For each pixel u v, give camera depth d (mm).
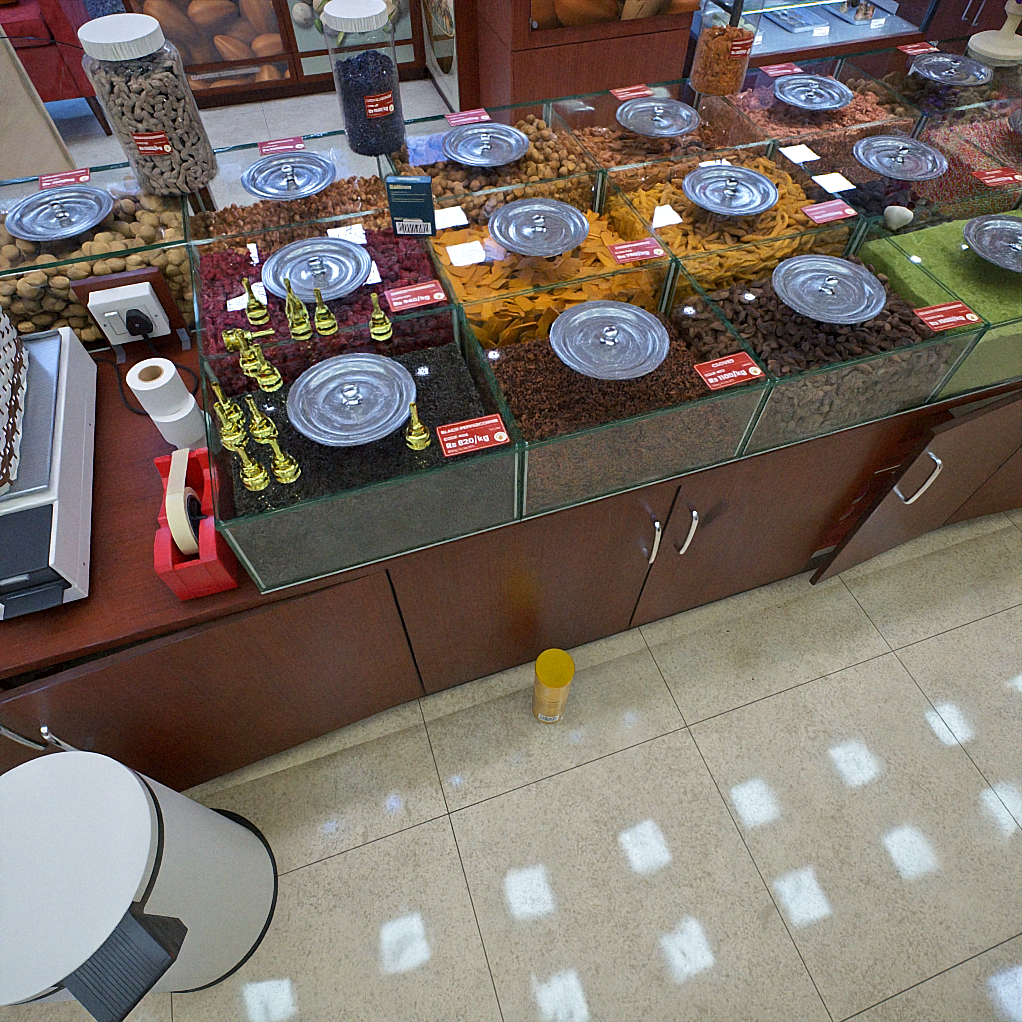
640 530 1226
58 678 930
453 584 1151
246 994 1267
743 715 1589
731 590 1661
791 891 1374
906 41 3010
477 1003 1261
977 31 3538
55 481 964
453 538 1034
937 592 1788
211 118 3362
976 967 1299
